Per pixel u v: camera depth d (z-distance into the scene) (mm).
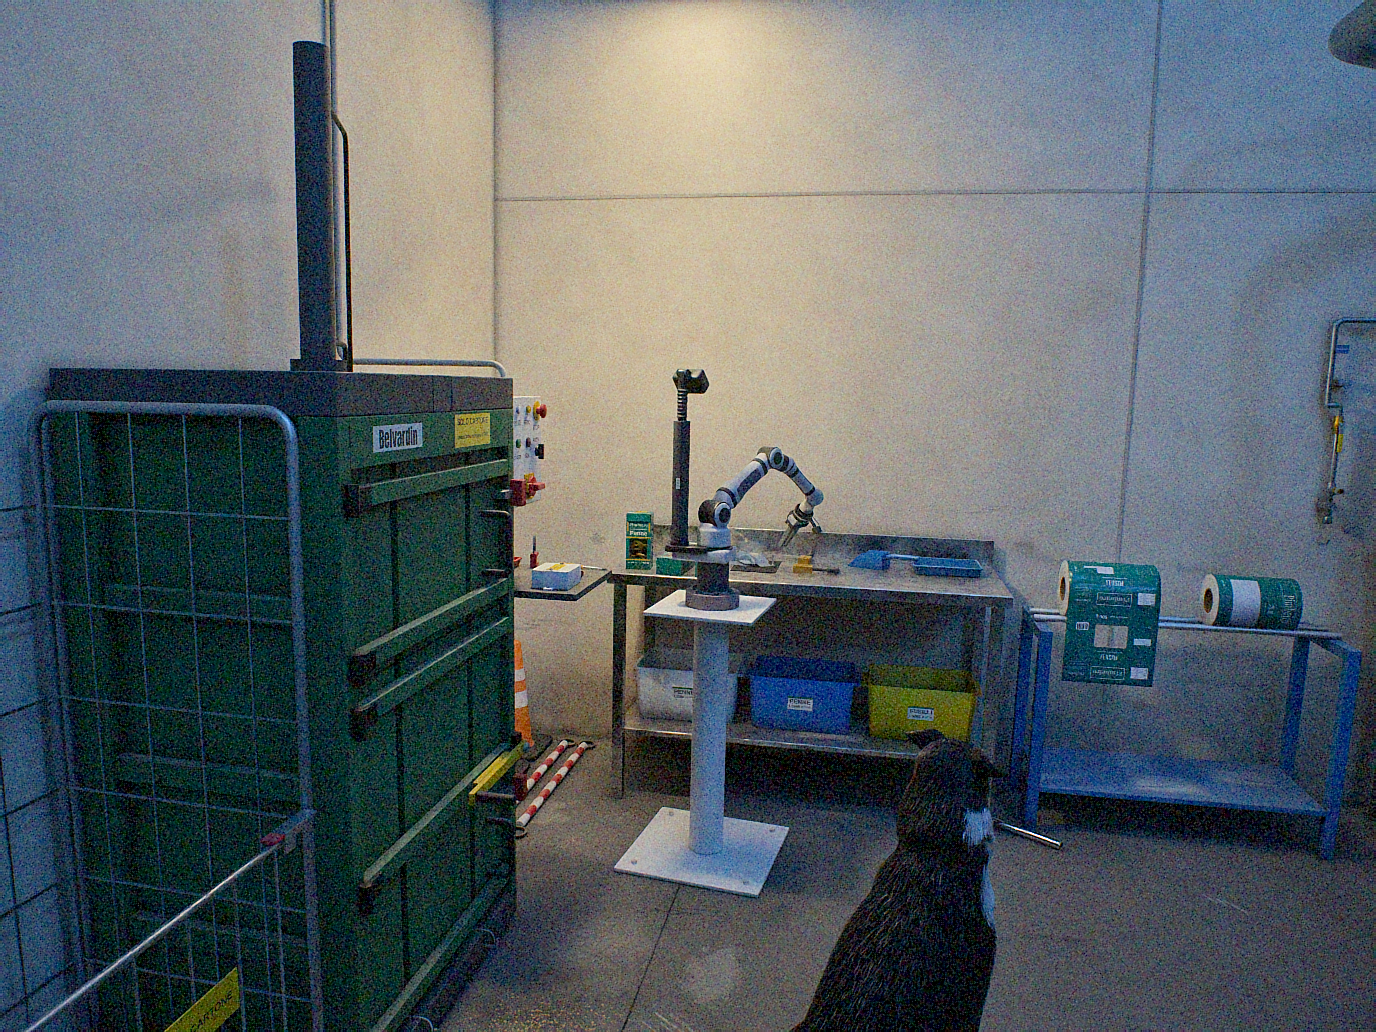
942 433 3596
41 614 1741
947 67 3413
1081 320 3443
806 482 3173
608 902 2744
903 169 3492
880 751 3242
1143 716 3592
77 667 1826
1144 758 3474
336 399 1639
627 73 3639
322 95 1989
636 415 3819
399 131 3031
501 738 2552
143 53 1952
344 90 2706
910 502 3655
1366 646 3402
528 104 3731
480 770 2357
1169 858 3060
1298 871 2978
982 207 3457
